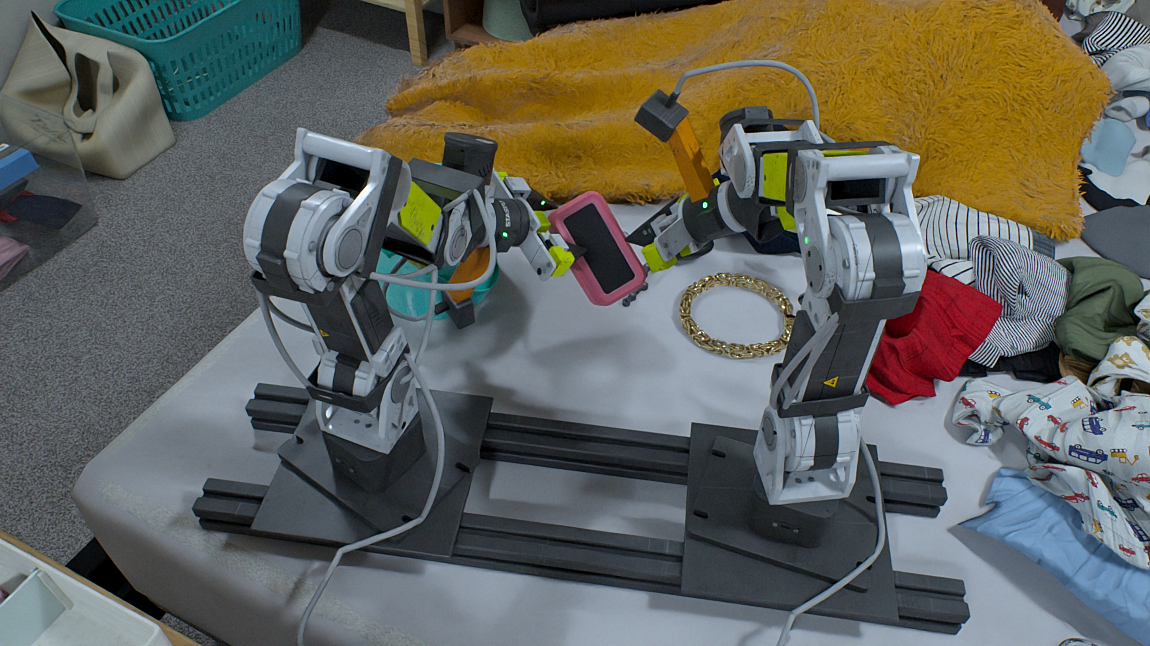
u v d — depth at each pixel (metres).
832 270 0.630
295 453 0.905
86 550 1.122
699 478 0.906
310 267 0.636
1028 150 1.326
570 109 1.422
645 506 0.935
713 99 1.320
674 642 0.829
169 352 1.847
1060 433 0.935
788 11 1.383
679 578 0.835
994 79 1.297
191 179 2.279
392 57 2.760
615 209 1.301
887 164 0.637
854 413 0.765
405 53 2.780
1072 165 1.341
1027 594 0.874
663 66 1.463
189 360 1.833
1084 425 0.924
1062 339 1.053
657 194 1.290
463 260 0.928
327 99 2.574
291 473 0.898
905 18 1.292
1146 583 0.872
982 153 1.312
